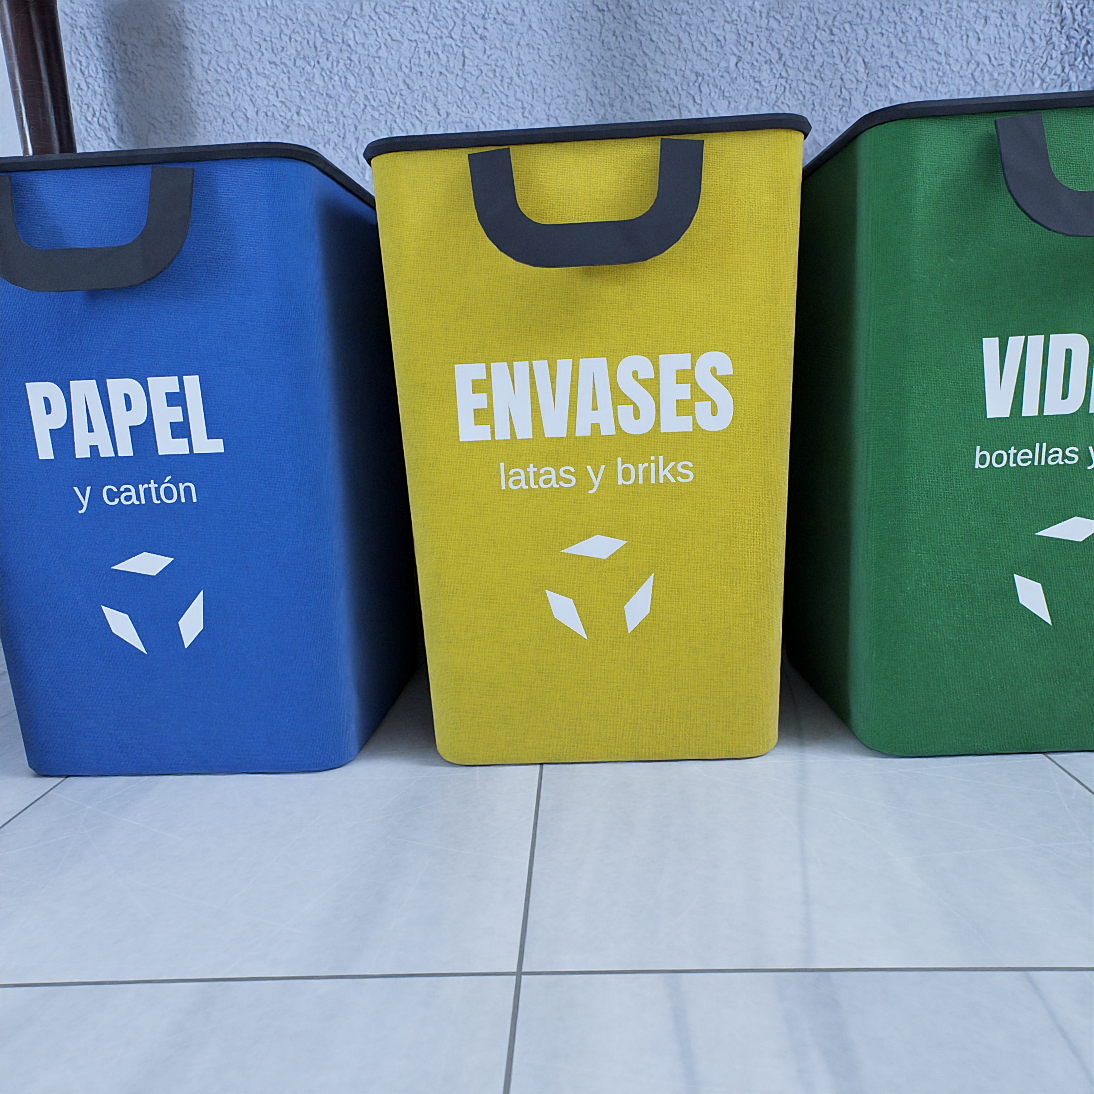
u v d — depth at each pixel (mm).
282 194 448
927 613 483
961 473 466
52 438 483
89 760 527
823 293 529
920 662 489
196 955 356
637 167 440
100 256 443
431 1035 306
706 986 324
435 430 473
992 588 479
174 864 426
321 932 367
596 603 491
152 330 466
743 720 503
